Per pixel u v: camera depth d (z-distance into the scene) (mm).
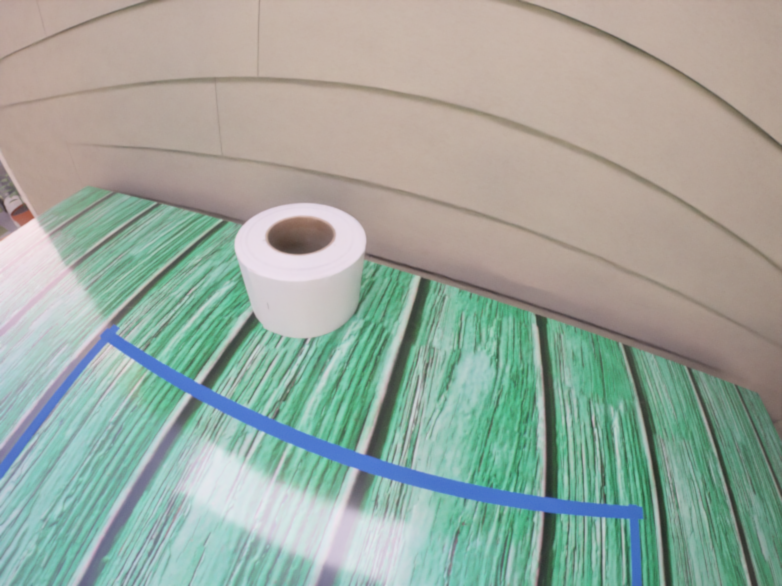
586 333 417
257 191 517
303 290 277
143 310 325
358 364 328
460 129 351
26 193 829
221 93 384
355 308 378
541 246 439
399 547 198
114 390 243
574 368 363
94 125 473
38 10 256
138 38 315
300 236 362
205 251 423
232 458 231
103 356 266
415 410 297
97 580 118
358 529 206
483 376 338
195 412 253
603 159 312
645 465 259
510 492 240
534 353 374
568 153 325
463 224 457
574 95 268
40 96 423
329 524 206
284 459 241
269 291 279
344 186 467
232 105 397
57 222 424
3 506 120
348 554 189
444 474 251
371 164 421
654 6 158
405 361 340
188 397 262
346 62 317
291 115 393
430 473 250
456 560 192
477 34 256
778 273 275
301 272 272
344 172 442
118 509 166
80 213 456
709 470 246
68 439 190
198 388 272
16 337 241
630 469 257
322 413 280
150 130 459
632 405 325
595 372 362
